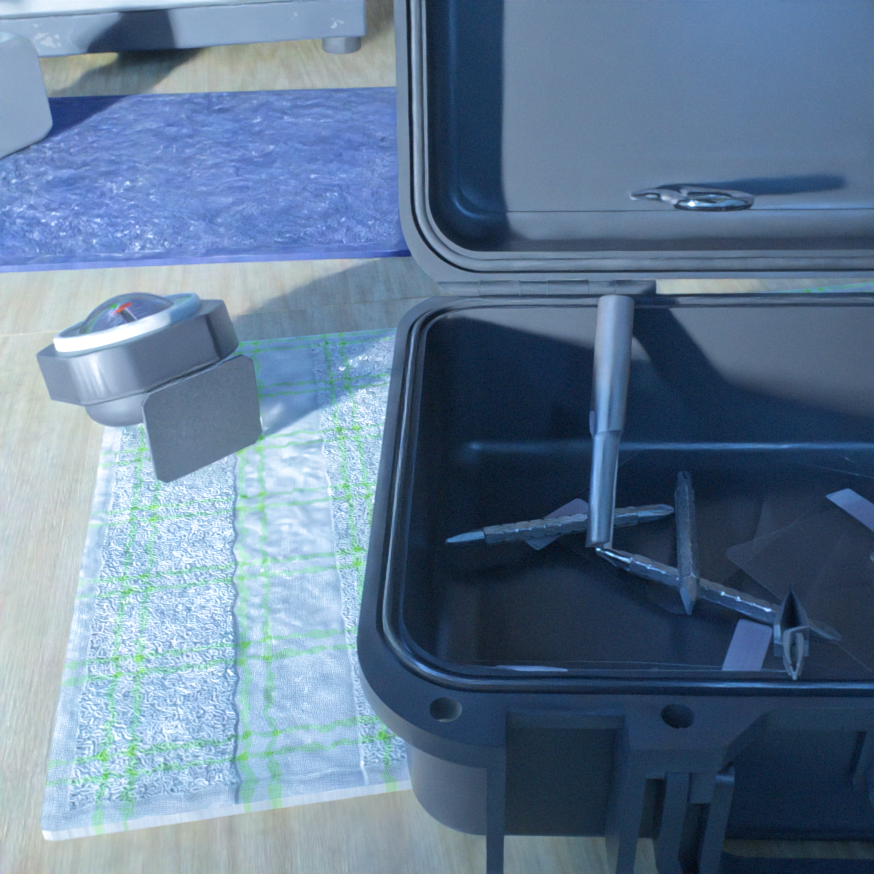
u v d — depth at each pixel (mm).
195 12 897
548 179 439
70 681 365
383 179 703
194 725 348
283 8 905
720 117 428
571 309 416
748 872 286
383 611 286
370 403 494
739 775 288
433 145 428
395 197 679
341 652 372
